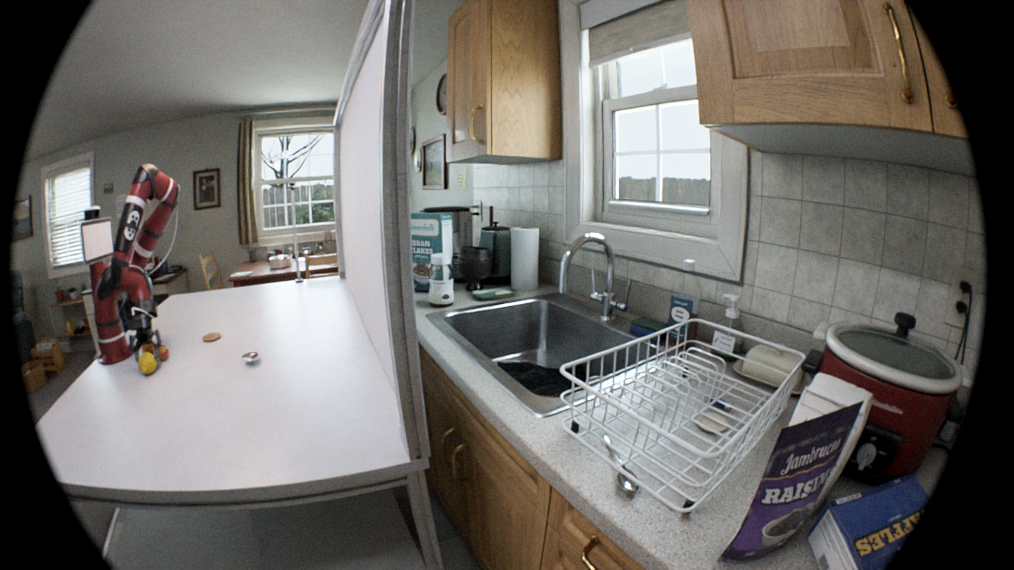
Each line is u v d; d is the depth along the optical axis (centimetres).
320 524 92.2
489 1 105.9
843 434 21.7
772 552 23.1
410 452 65.4
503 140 120.2
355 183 125.7
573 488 41.1
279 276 248.9
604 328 99.4
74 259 185.2
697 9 44.8
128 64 100.5
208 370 91.1
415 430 66.1
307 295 182.5
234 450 59.0
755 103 41.3
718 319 81.7
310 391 89.0
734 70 43.3
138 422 55.7
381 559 82.7
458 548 110.7
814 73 31.2
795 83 34.4
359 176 113.2
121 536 47.5
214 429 64.0
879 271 43.4
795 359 56.3
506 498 69.5
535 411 58.9
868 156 40.2
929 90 15.3
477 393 65.8
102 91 109.3
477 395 65.4
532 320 124.7
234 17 109.7
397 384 61.8
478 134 121.9
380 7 68.2
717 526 30.0
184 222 256.7
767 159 65.2
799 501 21.0
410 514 127.1
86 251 67.6
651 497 37.4
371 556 83.2
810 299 59.4
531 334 125.3
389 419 80.1
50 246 158.1
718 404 54.8
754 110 41.8
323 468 60.2
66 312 179.0
